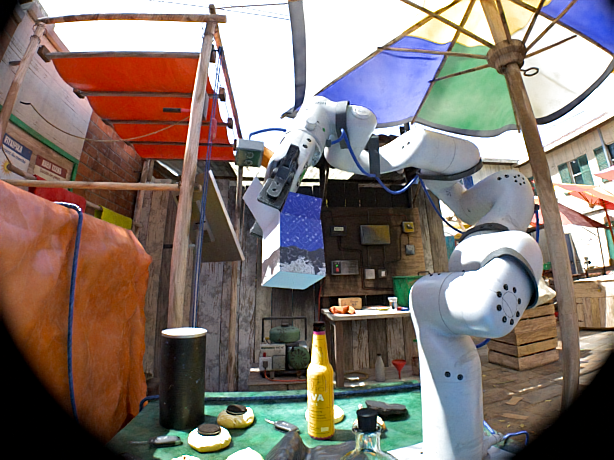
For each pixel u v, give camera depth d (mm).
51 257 496
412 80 1397
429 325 446
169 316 947
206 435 490
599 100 2496
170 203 2710
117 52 1356
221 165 3404
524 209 555
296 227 384
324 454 440
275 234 379
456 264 514
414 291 484
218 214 2060
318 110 551
